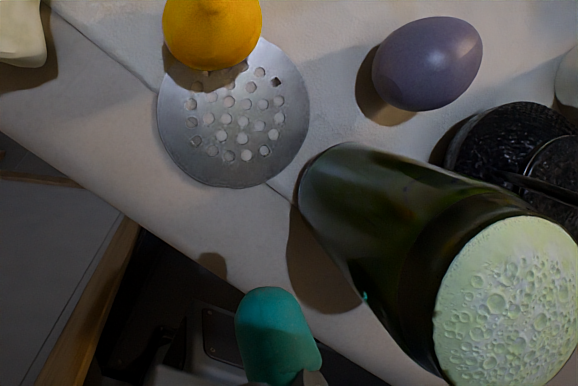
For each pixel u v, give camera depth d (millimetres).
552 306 102
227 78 225
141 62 216
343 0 238
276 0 230
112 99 214
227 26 158
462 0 253
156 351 627
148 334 649
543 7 265
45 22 209
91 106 212
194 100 222
